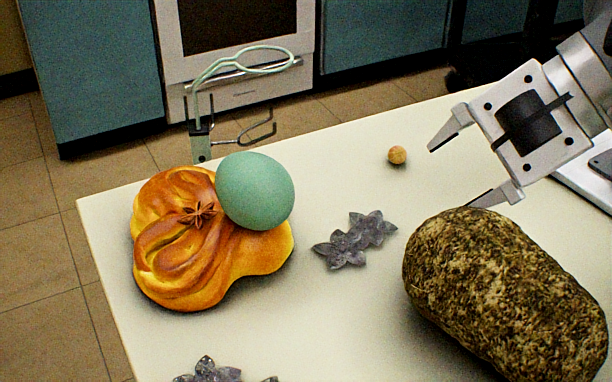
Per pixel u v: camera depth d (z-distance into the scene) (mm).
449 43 2133
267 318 471
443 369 432
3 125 2114
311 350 447
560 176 605
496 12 2378
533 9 1522
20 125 2112
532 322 374
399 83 2342
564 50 405
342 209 575
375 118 705
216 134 2053
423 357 441
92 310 1440
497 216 426
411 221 561
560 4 2529
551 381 368
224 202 461
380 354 444
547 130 408
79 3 1613
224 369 426
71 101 1768
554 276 391
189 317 471
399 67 2400
